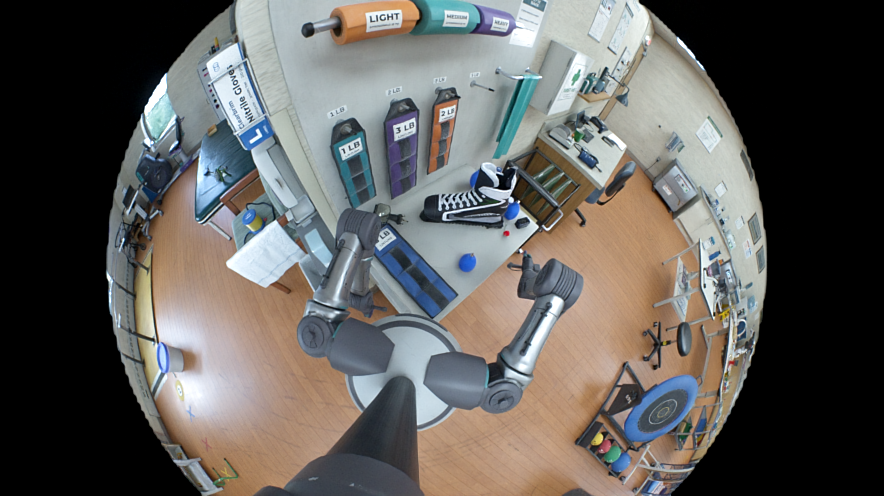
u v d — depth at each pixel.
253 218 0.979
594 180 1.177
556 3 0.310
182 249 1.370
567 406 1.263
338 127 0.377
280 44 0.164
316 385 1.191
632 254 1.906
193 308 1.187
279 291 1.404
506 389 0.334
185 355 0.989
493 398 0.333
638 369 1.387
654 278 1.827
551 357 1.416
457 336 1.432
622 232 2.012
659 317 1.629
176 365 0.837
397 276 0.710
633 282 1.759
